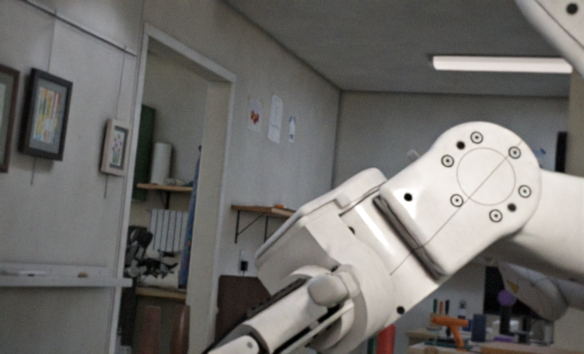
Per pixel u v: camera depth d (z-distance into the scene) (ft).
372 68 20.501
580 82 11.844
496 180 2.082
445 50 18.224
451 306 21.909
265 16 16.926
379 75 21.176
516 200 2.073
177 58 15.021
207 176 16.564
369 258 1.981
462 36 17.036
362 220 2.076
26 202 10.751
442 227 2.030
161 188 19.491
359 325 1.943
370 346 19.589
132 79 12.961
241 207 16.925
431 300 22.071
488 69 18.596
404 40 17.735
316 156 21.816
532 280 4.051
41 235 11.076
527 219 2.069
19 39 10.447
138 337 20.021
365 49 18.769
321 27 17.341
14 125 10.450
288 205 20.086
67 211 11.583
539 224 2.135
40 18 10.805
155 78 20.641
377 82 21.998
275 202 19.281
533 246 2.152
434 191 2.055
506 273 4.228
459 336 10.285
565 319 11.559
